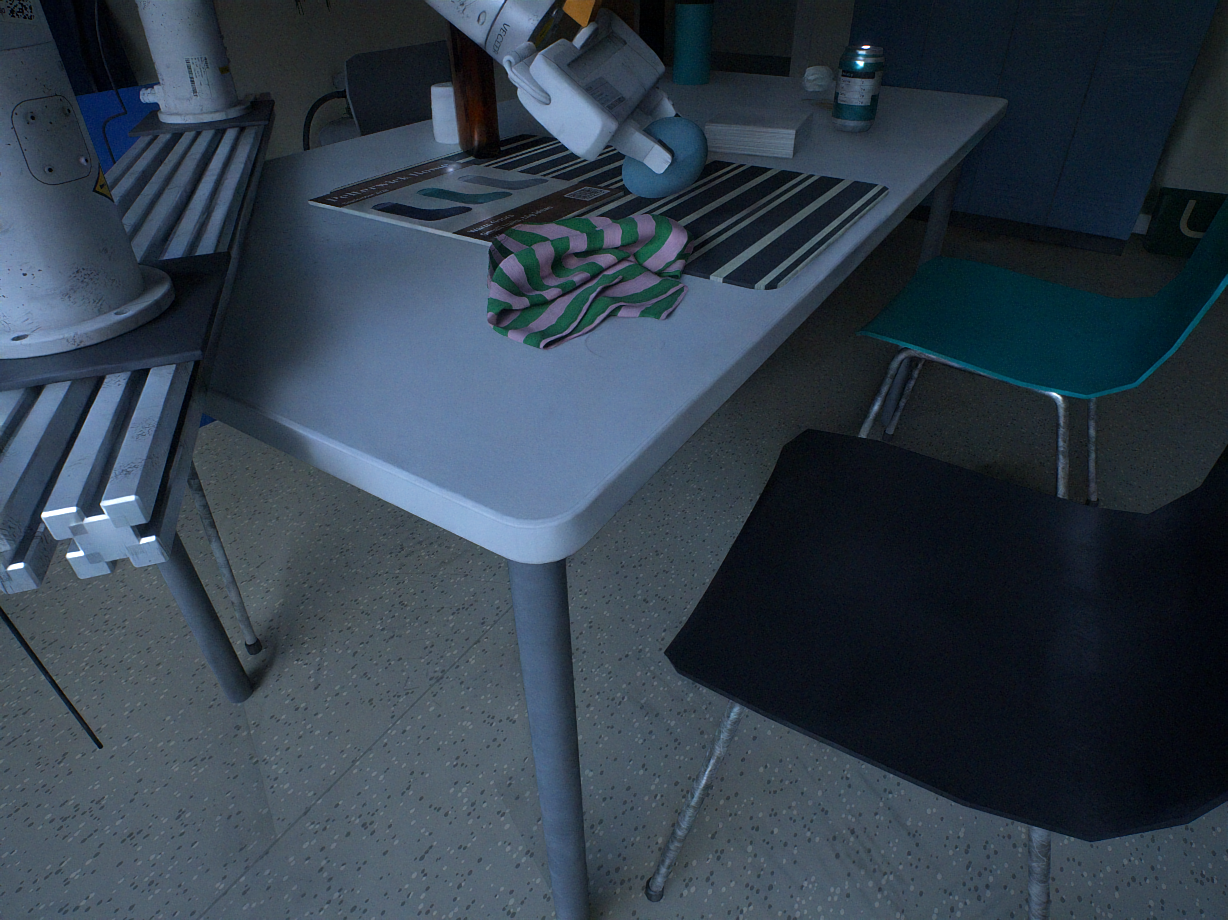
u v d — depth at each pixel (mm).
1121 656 642
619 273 594
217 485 1597
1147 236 2812
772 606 698
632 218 619
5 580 313
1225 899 881
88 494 318
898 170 914
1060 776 558
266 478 1618
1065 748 580
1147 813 512
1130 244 2876
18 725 1096
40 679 1168
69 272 408
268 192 848
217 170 777
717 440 1732
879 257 2731
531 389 466
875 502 828
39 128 374
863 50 1031
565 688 551
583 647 1228
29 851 938
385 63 1538
